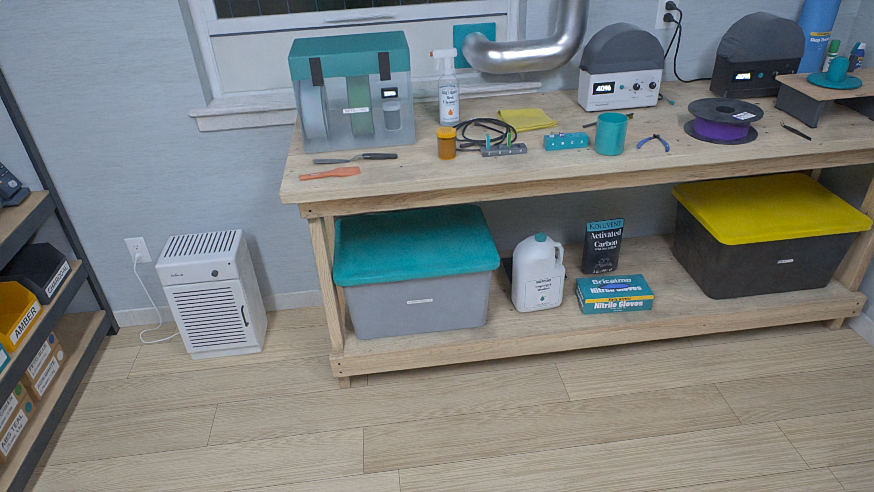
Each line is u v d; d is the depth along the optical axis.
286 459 1.832
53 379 2.018
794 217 1.974
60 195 2.077
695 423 1.874
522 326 2.005
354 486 1.741
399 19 1.975
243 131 2.026
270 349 2.258
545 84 2.059
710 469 1.733
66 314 2.324
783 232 1.896
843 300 2.061
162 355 2.258
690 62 2.077
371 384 2.080
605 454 1.793
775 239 1.899
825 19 1.912
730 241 1.886
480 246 1.921
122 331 2.389
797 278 2.053
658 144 1.641
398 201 1.635
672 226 2.468
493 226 2.363
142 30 1.812
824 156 1.717
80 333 2.222
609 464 1.763
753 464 1.740
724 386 1.997
